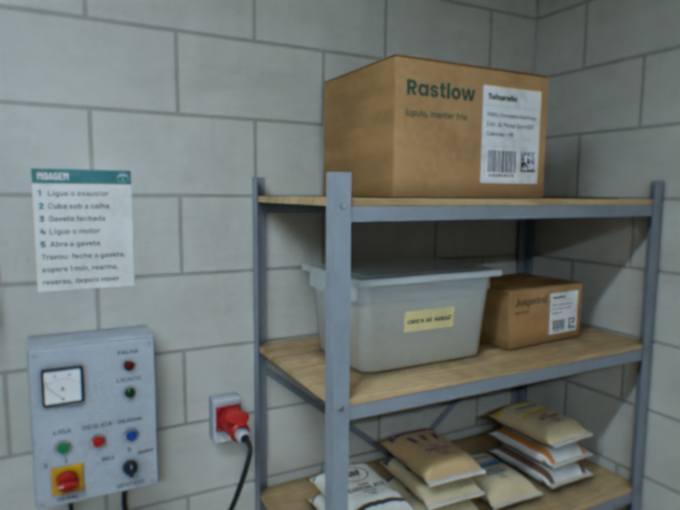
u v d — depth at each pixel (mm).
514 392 1995
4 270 1235
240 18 1418
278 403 1581
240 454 1543
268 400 1566
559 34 1799
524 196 1365
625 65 1600
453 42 1731
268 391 1563
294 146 1522
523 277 1685
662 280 1532
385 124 1200
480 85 1266
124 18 1294
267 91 1471
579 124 1747
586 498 1527
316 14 1512
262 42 1451
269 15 1452
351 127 1333
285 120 1502
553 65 1825
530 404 1744
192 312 1440
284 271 1547
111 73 1293
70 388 1191
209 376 1479
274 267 1532
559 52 1802
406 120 1184
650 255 1508
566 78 1782
